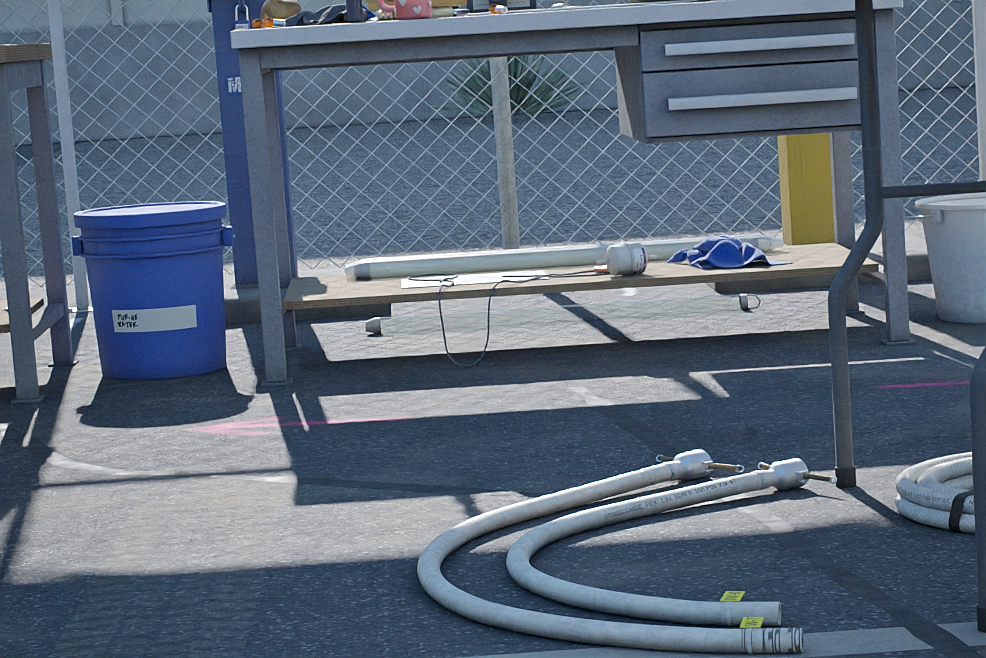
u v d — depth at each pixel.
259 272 4.897
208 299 5.149
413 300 4.998
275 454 4.112
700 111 4.889
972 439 2.663
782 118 4.898
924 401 4.248
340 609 2.979
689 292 6.112
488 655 2.719
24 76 5.104
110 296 5.112
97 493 3.853
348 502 3.654
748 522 3.338
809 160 6.252
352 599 3.028
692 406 4.347
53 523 3.631
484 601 2.862
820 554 3.116
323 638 2.841
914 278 6.077
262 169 4.870
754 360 4.867
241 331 5.869
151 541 3.456
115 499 3.793
